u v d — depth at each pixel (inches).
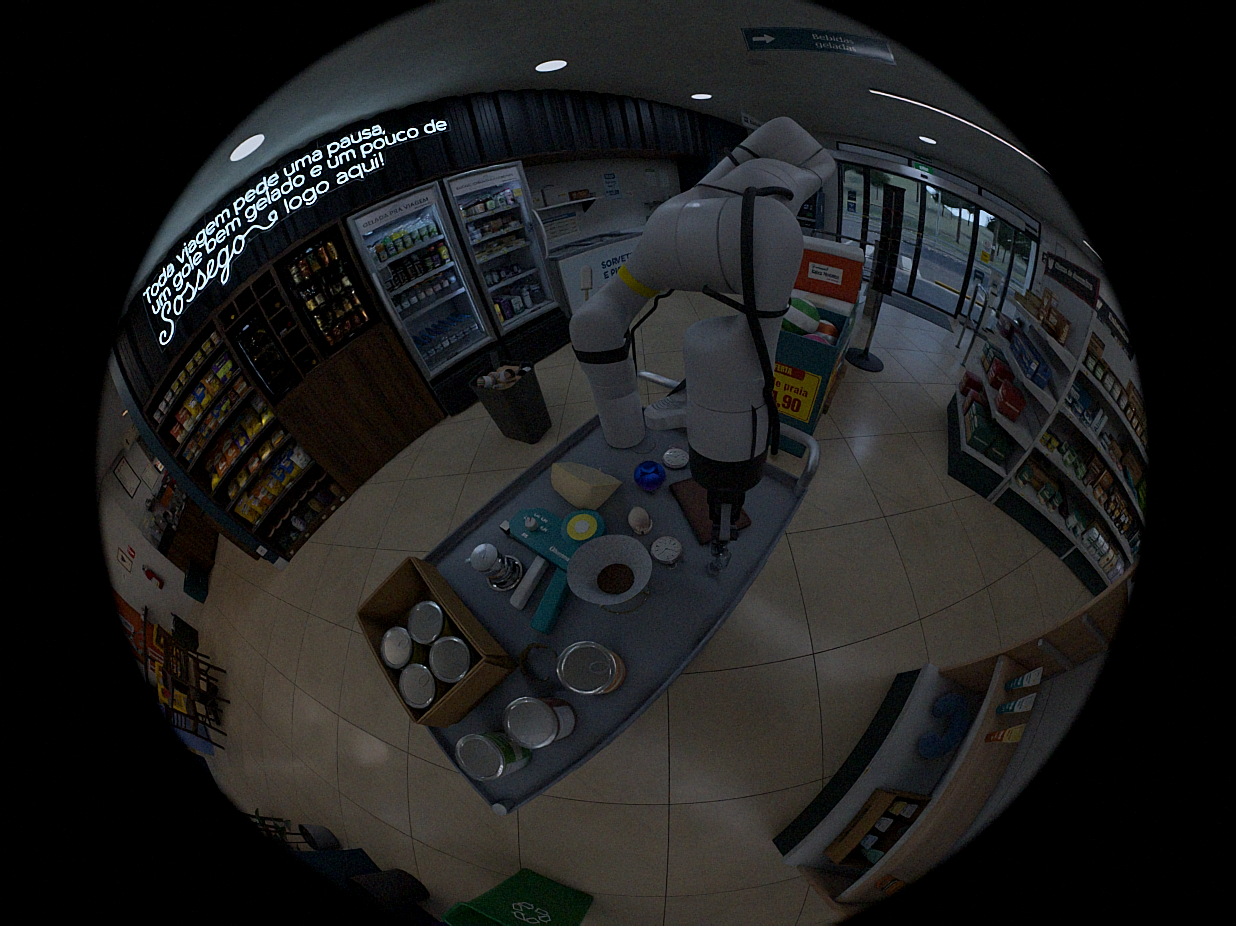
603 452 27.84
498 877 14.01
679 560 20.31
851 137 72.90
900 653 33.74
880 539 48.49
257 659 40.30
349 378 66.52
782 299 6.24
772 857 14.77
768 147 8.10
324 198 32.51
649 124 78.47
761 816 21.97
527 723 11.67
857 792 15.70
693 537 21.25
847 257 46.39
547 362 109.16
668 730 35.71
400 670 14.57
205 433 32.89
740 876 12.95
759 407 8.79
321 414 63.64
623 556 18.59
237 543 55.13
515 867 16.77
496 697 15.40
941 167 45.62
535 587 20.43
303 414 58.94
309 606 54.67
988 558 36.63
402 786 26.65
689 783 28.91
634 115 71.61
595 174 104.20
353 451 76.31
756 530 20.72
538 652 17.35
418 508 72.41
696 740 33.82
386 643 14.61
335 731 32.17
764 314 6.29
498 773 9.65
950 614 33.94
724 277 6.23
